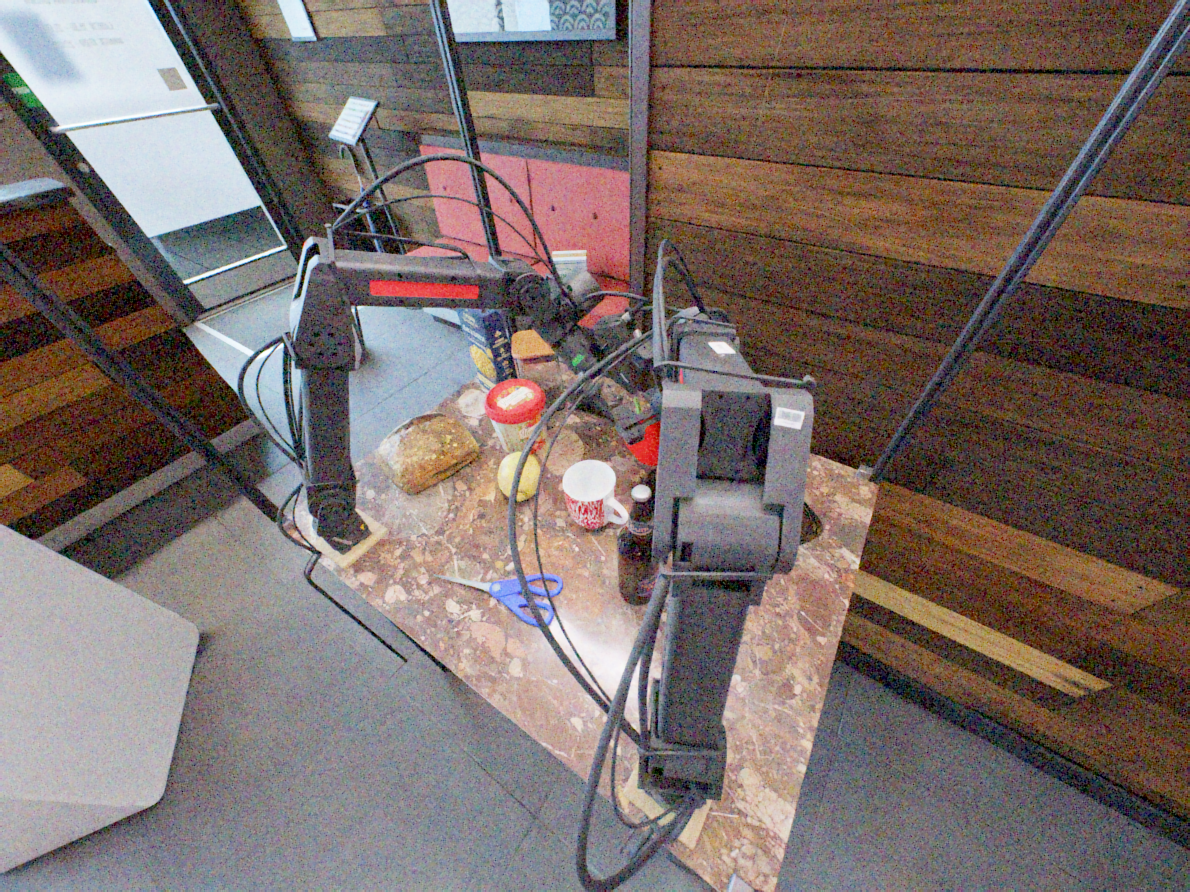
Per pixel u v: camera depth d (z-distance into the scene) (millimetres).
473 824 1079
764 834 441
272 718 1260
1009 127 469
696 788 408
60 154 2272
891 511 868
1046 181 479
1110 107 381
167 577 1595
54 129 2212
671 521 252
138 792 1074
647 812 449
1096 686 866
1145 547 656
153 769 1129
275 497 1846
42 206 1348
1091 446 615
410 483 740
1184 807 944
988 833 1034
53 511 1624
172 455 1865
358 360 2535
